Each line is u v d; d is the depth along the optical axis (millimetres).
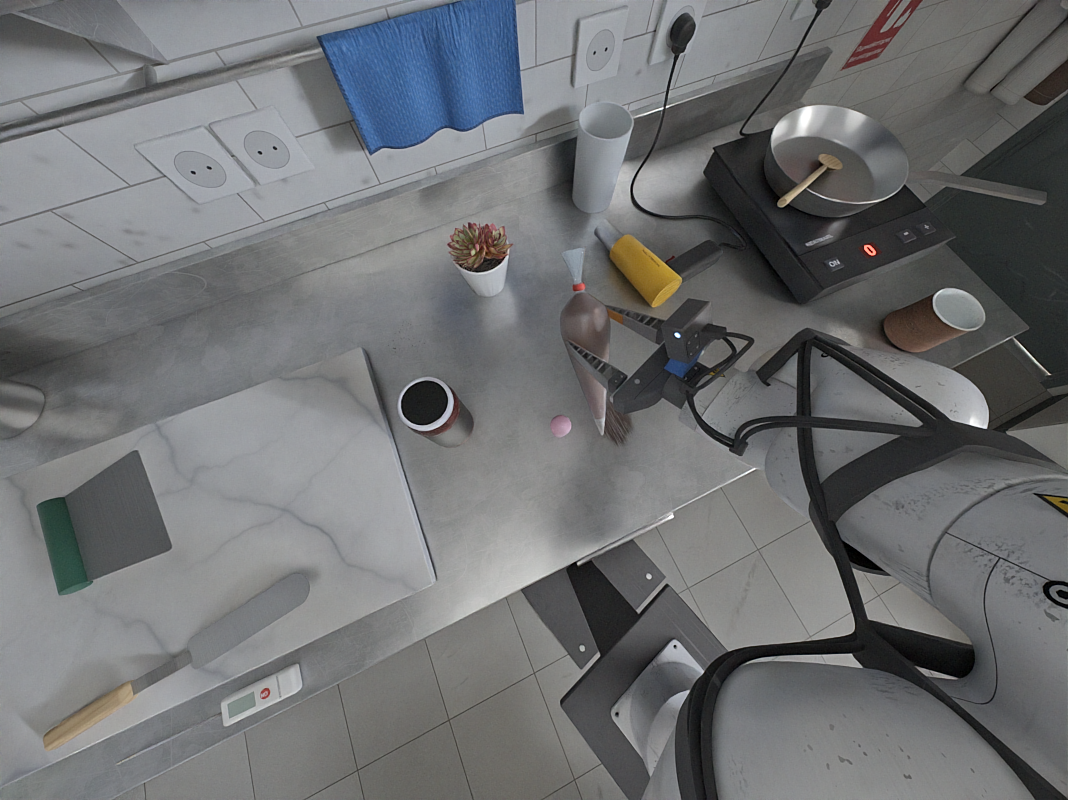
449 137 555
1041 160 1329
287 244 573
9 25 308
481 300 620
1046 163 1320
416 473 526
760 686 134
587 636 1218
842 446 198
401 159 553
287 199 534
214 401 535
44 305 512
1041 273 1436
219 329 601
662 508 511
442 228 670
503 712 1160
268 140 452
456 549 493
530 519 506
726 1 550
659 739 365
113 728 409
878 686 132
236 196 501
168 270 532
